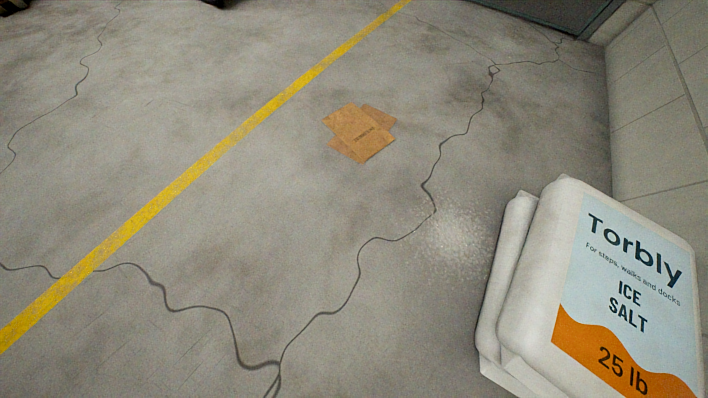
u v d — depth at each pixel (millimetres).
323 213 516
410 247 486
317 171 573
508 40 986
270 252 465
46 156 555
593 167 630
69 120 622
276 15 992
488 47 940
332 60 825
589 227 341
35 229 459
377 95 734
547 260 323
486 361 346
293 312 412
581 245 325
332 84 752
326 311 416
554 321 273
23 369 343
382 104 713
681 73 560
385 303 428
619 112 709
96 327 379
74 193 507
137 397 337
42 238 451
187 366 361
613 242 330
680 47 603
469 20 1065
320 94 723
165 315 396
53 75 722
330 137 632
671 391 239
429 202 544
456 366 382
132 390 341
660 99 584
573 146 668
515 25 1071
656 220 447
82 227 468
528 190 577
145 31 884
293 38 894
